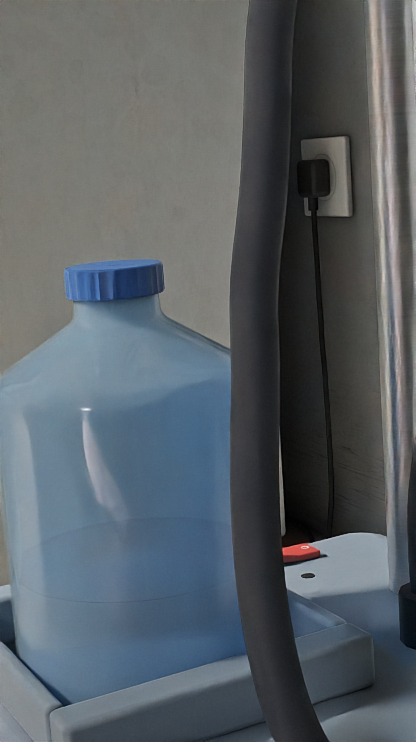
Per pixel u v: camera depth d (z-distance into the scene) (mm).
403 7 674
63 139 1114
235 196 1210
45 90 1099
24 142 1096
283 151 524
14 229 1102
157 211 1170
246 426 510
